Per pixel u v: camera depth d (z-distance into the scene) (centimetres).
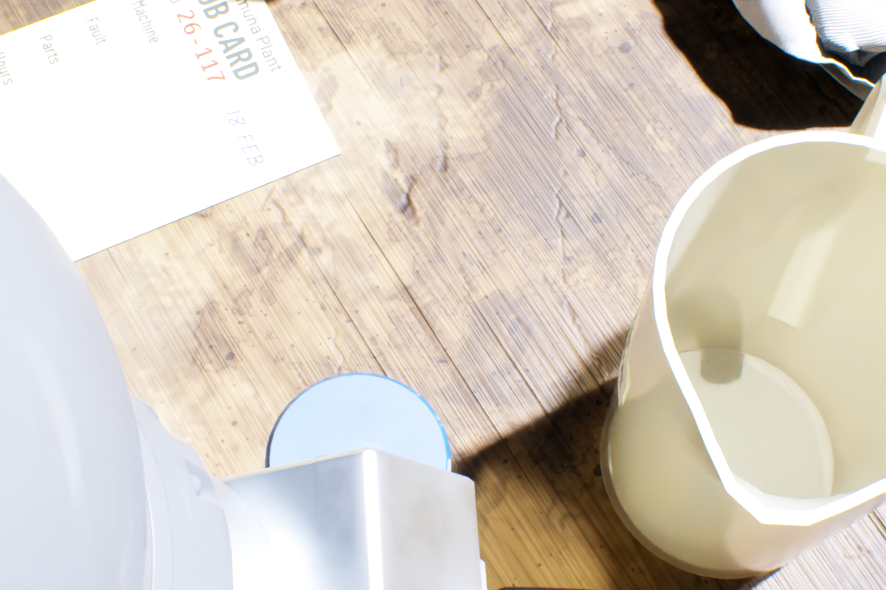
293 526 33.9
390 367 56.9
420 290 58.1
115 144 59.7
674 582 54.4
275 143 60.0
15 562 18.9
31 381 20.0
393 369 56.9
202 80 60.9
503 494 55.3
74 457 20.5
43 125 59.9
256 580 33.1
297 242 58.6
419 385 56.7
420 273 58.4
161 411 55.9
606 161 60.6
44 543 19.5
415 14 62.7
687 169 60.6
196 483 30.5
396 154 60.2
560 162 60.4
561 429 56.4
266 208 59.1
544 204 59.7
